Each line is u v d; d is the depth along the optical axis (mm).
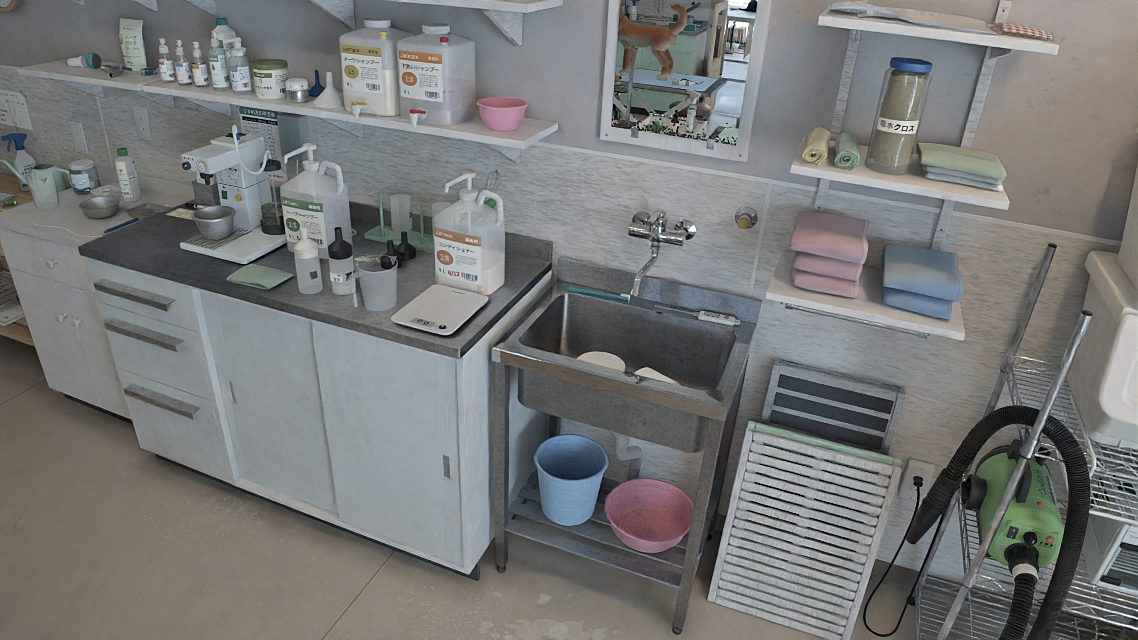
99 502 2352
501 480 2025
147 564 2143
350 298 1905
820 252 1616
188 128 2502
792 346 2013
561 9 1849
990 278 1740
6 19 2620
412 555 2235
